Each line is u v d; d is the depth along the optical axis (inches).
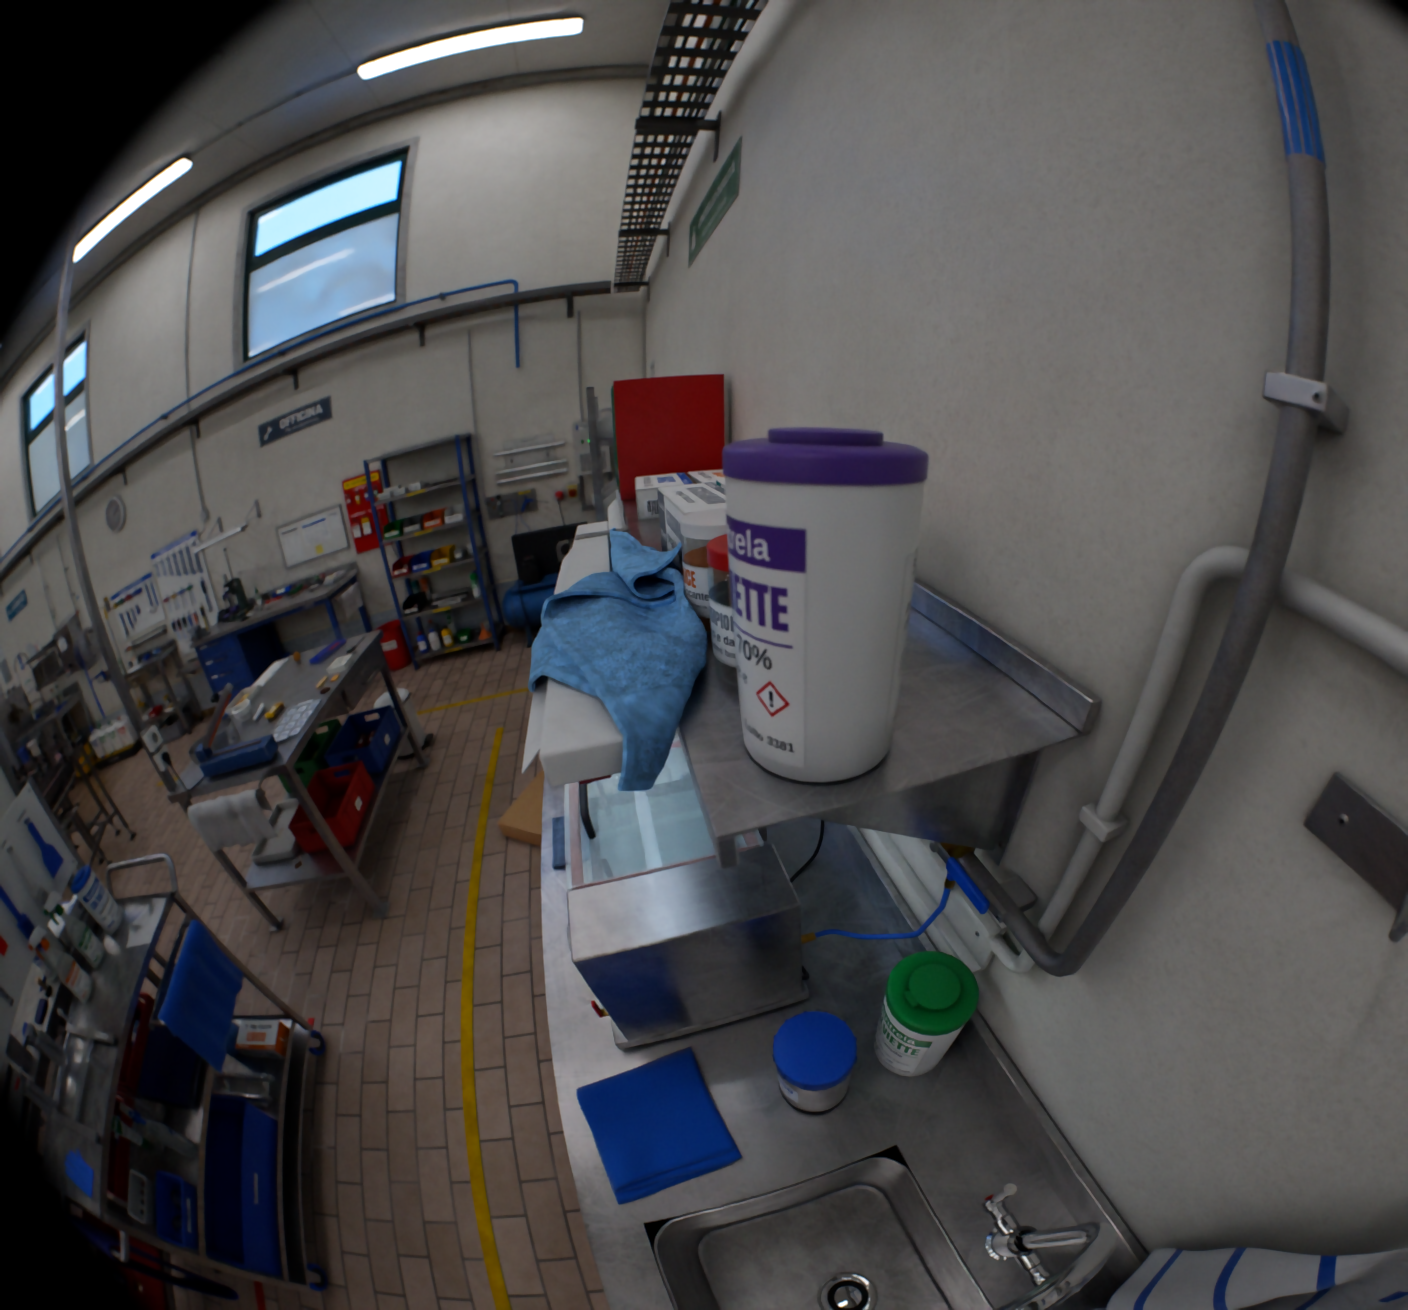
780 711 11.68
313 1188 23.19
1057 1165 17.65
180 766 79.62
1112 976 15.41
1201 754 10.02
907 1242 20.60
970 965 23.04
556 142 72.88
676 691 14.69
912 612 22.53
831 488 8.75
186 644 88.69
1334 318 4.96
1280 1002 9.10
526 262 95.11
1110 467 12.20
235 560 91.46
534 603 140.98
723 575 18.47
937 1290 17.57
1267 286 5.96
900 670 12.48
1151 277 8.50
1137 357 10.04
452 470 120.68
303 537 103.61
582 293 104.94
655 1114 21.28
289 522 98.65
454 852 76.98
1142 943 14.05
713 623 15.95
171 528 68.84
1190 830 12.10
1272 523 7.17
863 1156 20.46
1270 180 4.16
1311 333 4.86
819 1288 17.94
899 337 19.31
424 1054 46.11
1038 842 18.61
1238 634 8.52
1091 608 14.28
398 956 57.43
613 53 52.23
